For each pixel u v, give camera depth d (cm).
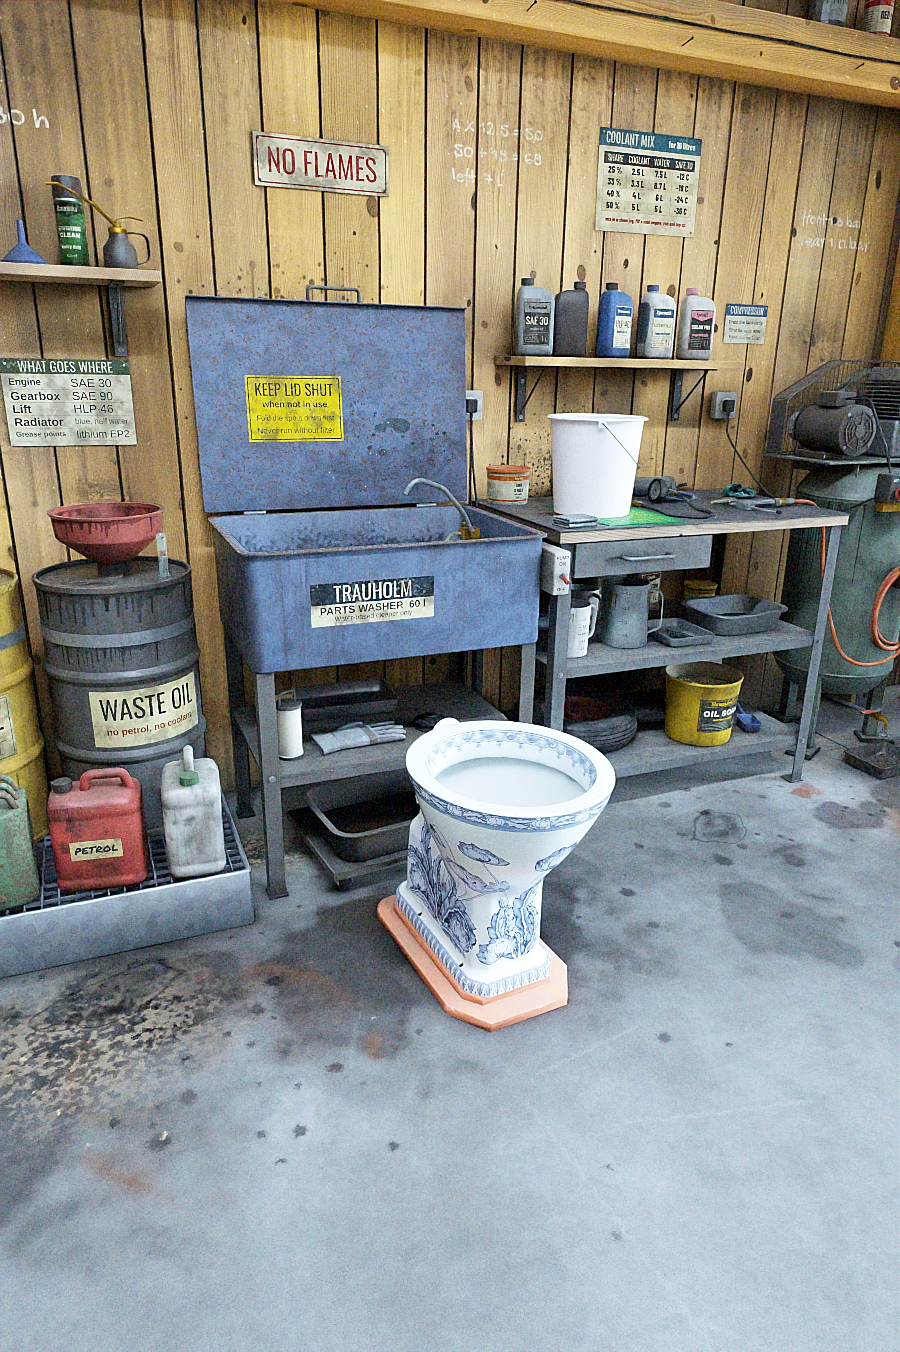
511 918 182.8
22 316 215.6
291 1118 157.6
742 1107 161.8
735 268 288.0
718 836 255.5
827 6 260.5
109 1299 126.8
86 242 209.7
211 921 207.1
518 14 225.5
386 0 213.2
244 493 239.0
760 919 217.3
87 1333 122.3
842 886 231.9
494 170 248.6
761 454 315.8
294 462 242.3
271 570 194.6
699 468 307.1
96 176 212.7
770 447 298.5
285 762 219.3
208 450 232.9
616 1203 142.8
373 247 242.3
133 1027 178.4
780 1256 134.7
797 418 295.5
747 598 292.3
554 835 159.1
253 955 200.6
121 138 212.3
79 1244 134.5
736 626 270.2
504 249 256.7
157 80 211.3
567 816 156.5
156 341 228.9
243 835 251.3
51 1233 136.1
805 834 257.5
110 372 226.5
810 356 310.8
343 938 207.2
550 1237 137.0
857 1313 126.8
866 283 310.2
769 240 289.9
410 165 239.6
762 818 266.3
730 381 300.9
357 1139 153.6
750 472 297.5
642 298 266.8
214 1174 146.5
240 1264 132.0
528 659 229.4
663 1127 157.2
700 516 246.5
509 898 180.6
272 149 224.9
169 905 201.6
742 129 273.7
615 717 270.8
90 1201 141.4
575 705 289.5
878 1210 142.4
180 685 215.9
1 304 213.2
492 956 183.5
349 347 241.0
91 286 219.4
